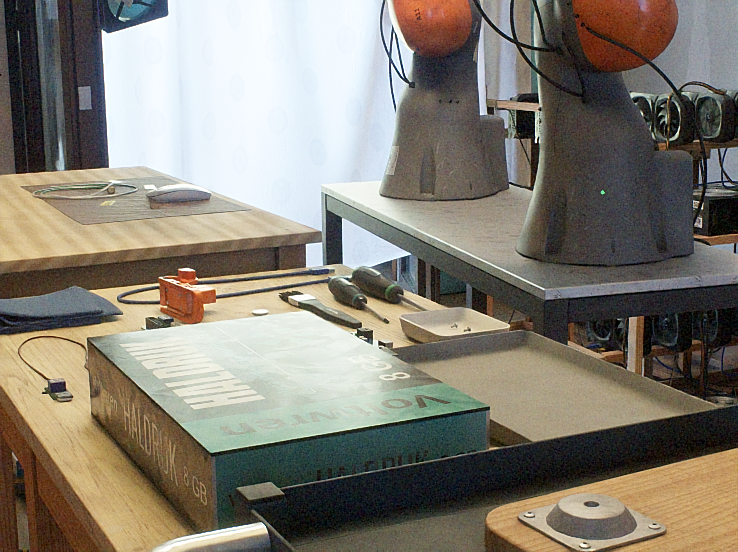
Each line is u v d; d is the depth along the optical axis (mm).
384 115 4004
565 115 1884
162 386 995
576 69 1847
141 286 1701
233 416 919
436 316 1450
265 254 1872
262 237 1836
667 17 1790
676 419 887
